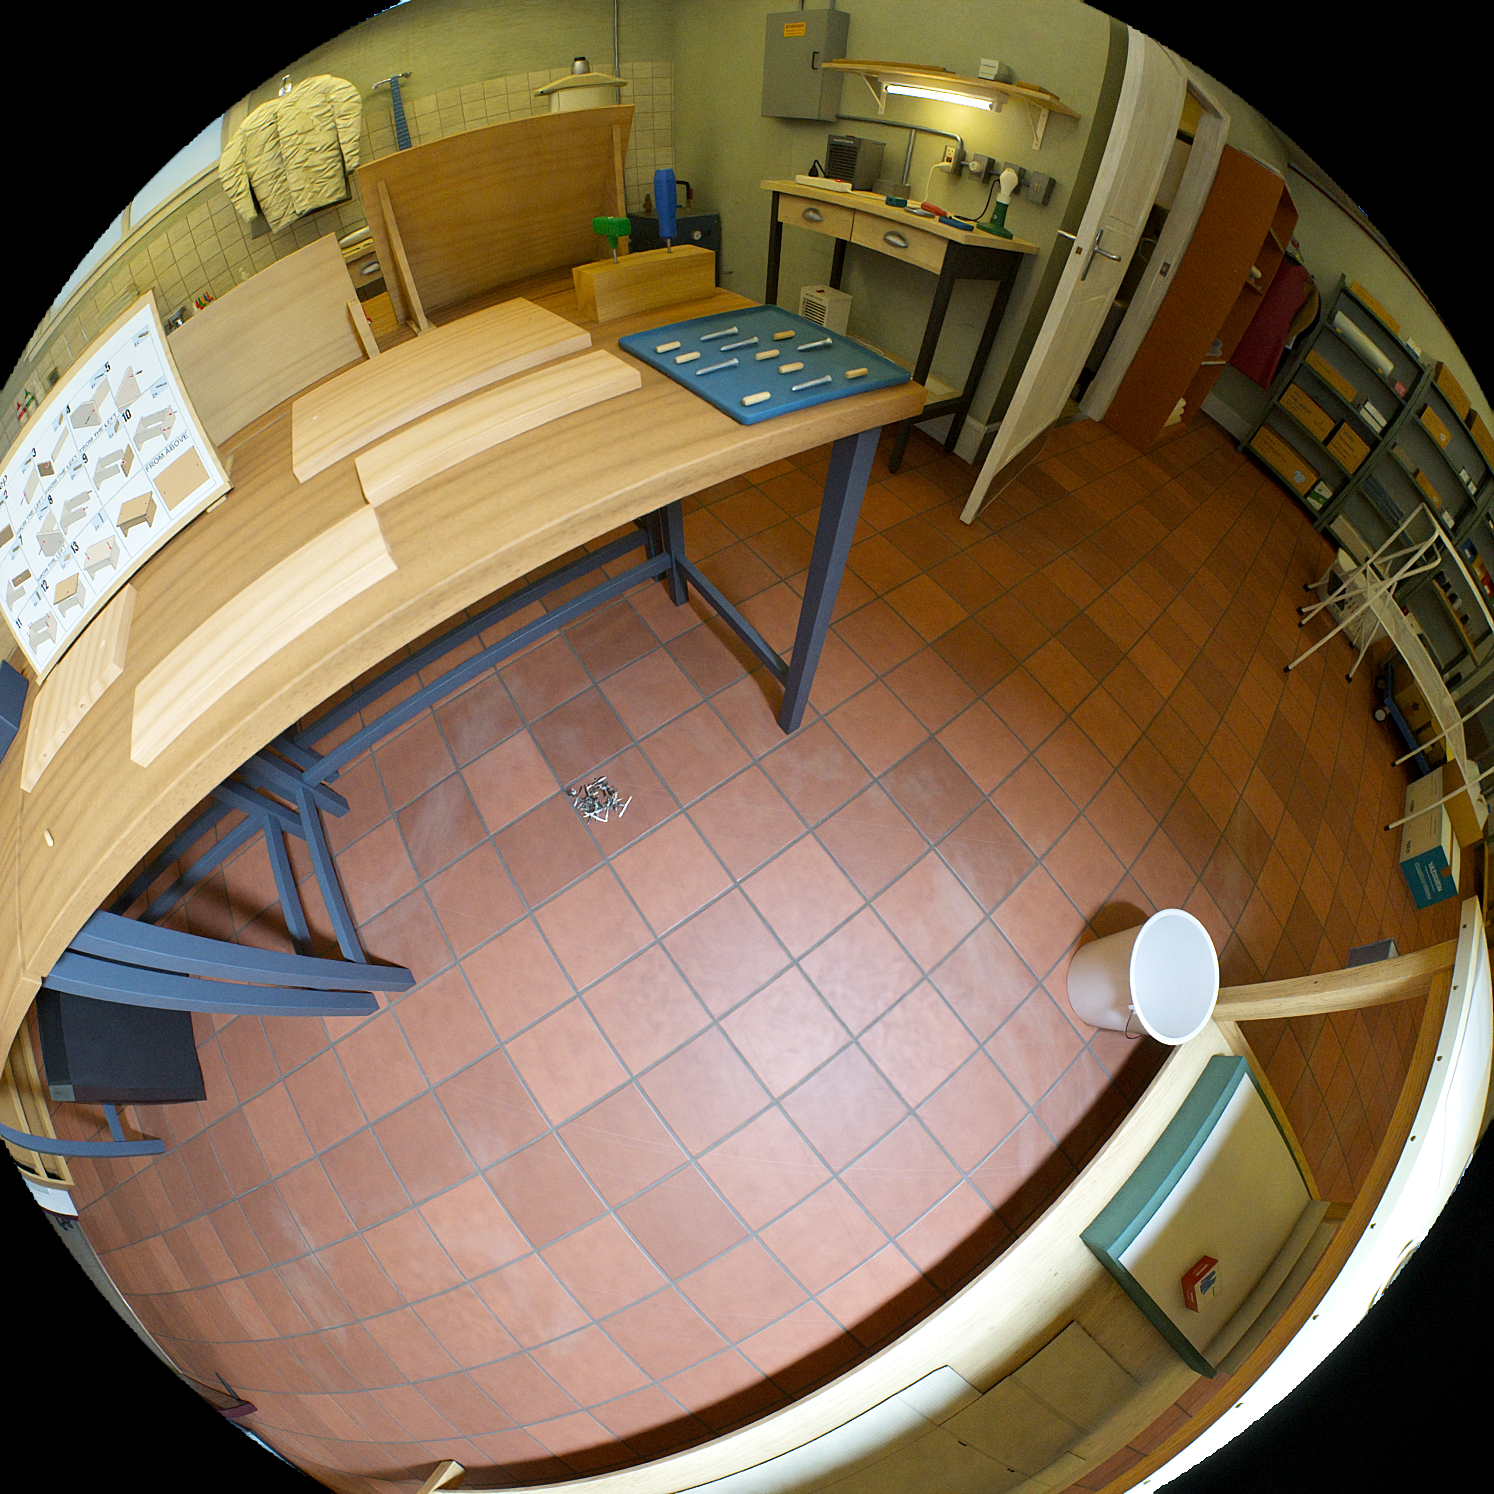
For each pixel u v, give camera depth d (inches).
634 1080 36.10
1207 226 35.80
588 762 46.95
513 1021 37.32
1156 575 63.11
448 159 13.49
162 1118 26.88
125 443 10.25
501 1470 15.88
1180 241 41.93
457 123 37.46
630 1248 30.13
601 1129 34.25
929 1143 34.31
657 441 15.67
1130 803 47.19
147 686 10.51
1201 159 23.60
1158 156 20.12
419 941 39.35
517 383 16.59
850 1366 25.36
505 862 42.77
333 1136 31.07
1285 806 47.82
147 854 39.30
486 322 20.23
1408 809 47.48
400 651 51.69
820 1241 30.88
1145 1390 14.83
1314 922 41.11
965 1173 33.10
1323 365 54.40
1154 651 56.38
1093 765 48.86
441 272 21.26
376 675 50.31
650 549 51.53
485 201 17.85
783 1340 26.75
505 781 45.85
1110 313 67.36
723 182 63.12
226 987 20.93
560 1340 25.59
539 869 42.68
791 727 47.53
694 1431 21.71
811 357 18.89
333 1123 31.60
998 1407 17.35
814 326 20.33
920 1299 28.20
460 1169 31.66
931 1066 37.00
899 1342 21.69
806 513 62.09
